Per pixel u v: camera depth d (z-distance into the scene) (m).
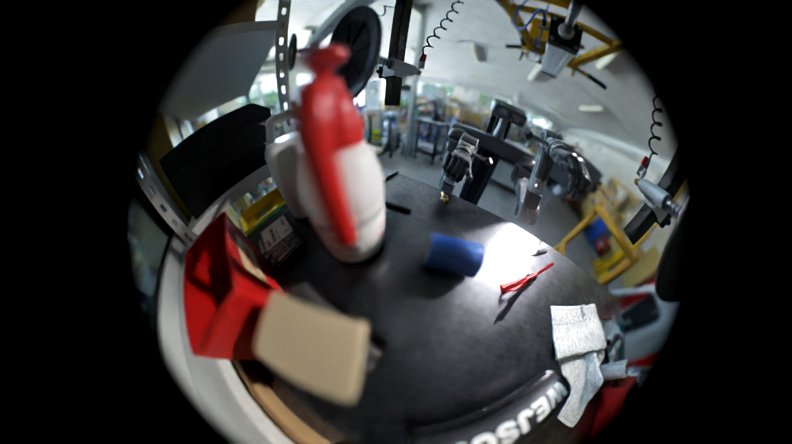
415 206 0.387
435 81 5.325
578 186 0.141
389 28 1.091
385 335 0.175
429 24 0.906
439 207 0.397
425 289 0.236
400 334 0.179
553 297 0.220
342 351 0.068
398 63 0.200
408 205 0.387
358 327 0.083
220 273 0.118
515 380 0.108
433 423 0.072
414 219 0.352
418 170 2.398
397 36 0.157
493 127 0.598
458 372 0.137
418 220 0.351
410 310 0.208
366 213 0.174
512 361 0.137
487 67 2.317
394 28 0.137
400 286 0.235
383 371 0.135
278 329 0.063
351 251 0.211
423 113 2.635
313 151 0.059
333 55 0.055
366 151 0.147
